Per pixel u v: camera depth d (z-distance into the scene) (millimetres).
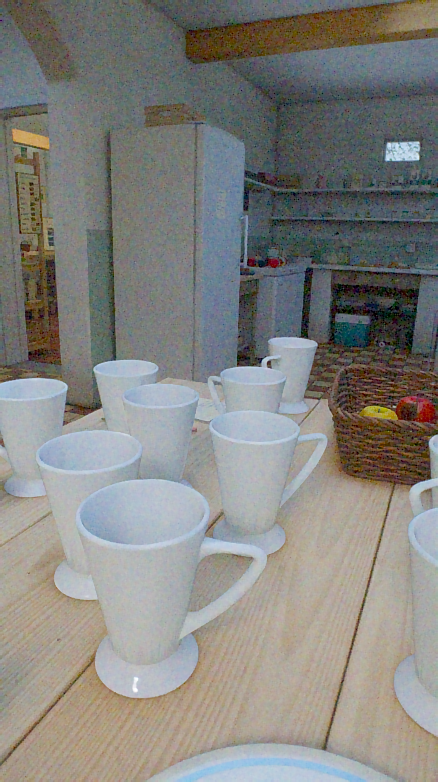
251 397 675
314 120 5516
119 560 313
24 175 4215
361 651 396
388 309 5274
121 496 387
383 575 490
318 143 5557
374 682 367
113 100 3044
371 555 522
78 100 2788
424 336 5107
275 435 550
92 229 3038
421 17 3063
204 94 4063
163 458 595
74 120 2828
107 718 333
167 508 393
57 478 409
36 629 409
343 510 609
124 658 358
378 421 640
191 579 349
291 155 5708
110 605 337
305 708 345
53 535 541
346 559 514
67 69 2736
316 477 693
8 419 588
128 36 3082
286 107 5603
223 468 502
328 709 345
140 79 3259
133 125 3263
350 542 544
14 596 446
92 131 2914
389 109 5189
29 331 4651
